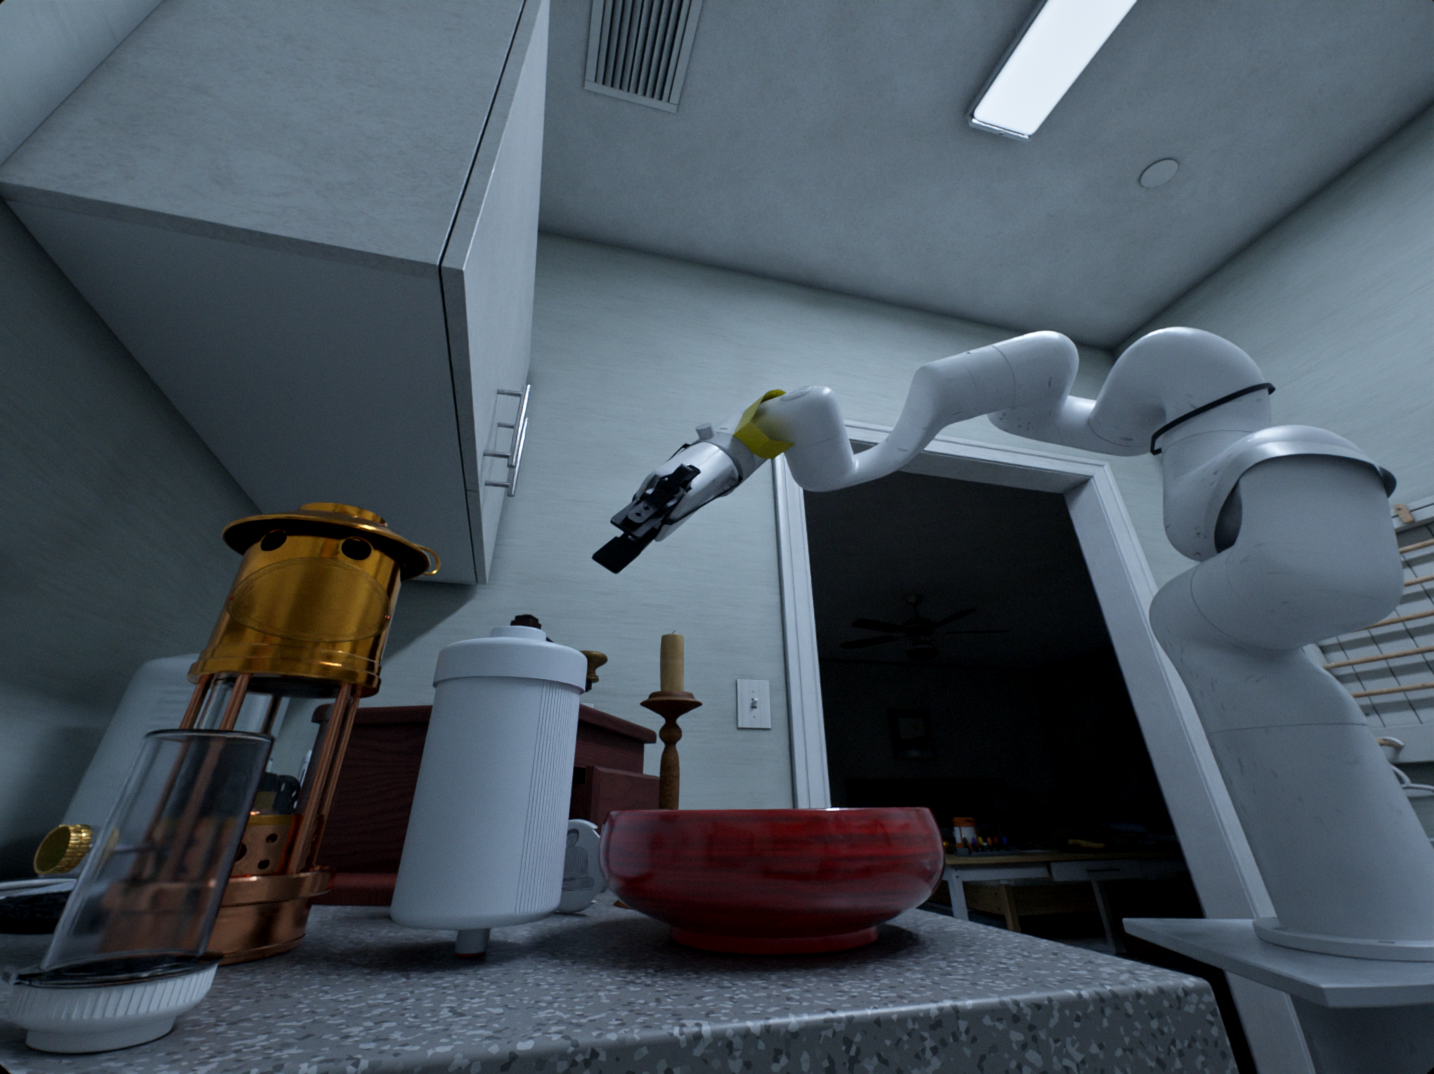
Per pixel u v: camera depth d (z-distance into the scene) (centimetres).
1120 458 205.8
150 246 50.5
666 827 24.2
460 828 23.8
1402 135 159.4
